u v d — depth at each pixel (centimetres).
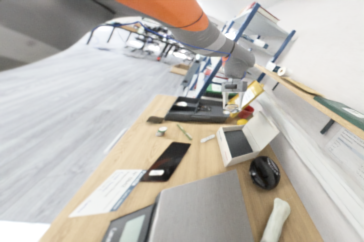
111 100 141.1
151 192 32.9
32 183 67.8
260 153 61.4
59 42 16.3
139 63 258.5
